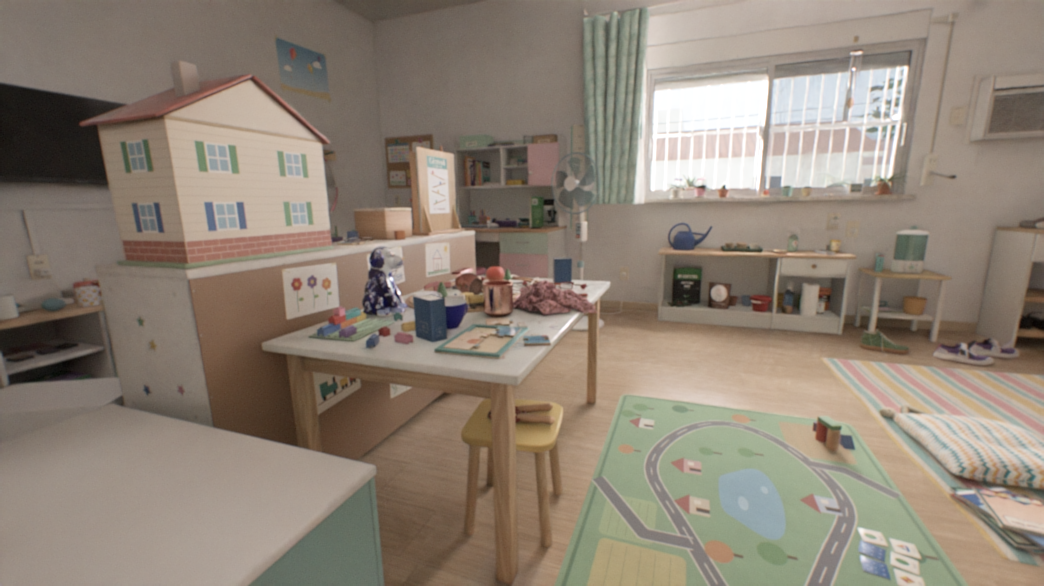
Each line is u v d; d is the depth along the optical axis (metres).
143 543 0.644
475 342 1.133
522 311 1.501
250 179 1.187
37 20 2.115
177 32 2.685
